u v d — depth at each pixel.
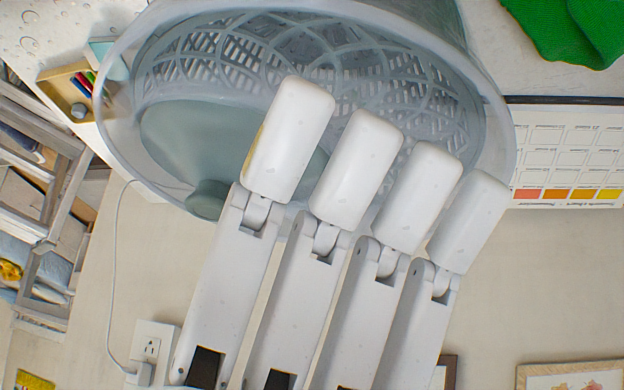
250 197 0.119
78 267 3.158
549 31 0.322
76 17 0.399
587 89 0.382
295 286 0.119
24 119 1.010
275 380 0.117
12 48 0.446
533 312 0.546
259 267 0.117
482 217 0.126
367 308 0.125
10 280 2.794
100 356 0.690
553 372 0.487
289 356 0.116
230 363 0.111
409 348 0.127
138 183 0.720
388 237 0.126
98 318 0.726
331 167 0.120
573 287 0.542
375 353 0.124
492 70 0.392
